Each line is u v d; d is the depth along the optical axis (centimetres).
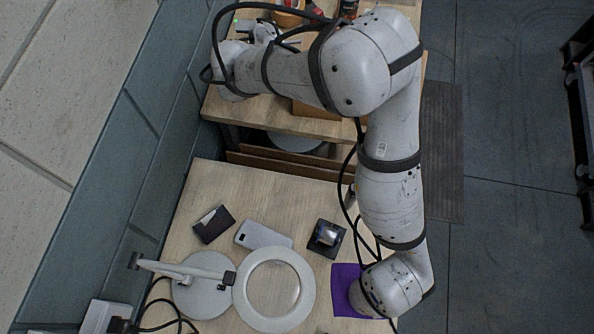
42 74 47.2
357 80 34.7
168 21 77.8
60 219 56.2
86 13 53.1
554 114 203.3
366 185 48.4
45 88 48.1
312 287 61.0
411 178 46.4
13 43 42.3
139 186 78.3
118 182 69.8
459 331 159.4
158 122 81.6
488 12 233.5
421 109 204.2
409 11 120.0
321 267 94.2
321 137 102.7
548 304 163.8
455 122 200.9
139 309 89.6
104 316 66.7
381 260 66.3
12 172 45.4
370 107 37.0
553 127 200.0
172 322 73.0
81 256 62.5
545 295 165.3
